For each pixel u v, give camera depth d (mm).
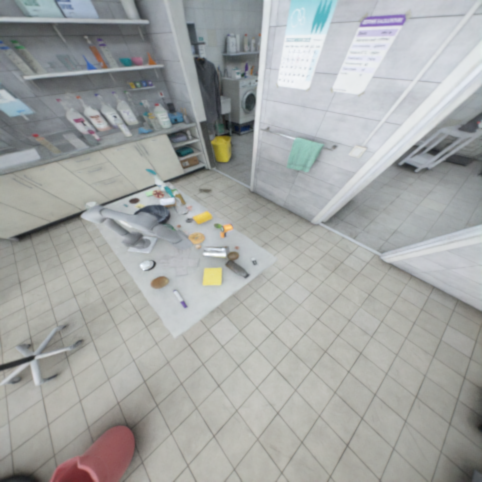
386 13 671
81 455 832
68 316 1385
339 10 743
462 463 882
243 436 953
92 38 1449
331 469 876
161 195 1250
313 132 1220
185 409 1027
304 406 1027
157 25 1457
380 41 729
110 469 780
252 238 1893
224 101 3137
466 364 1145
